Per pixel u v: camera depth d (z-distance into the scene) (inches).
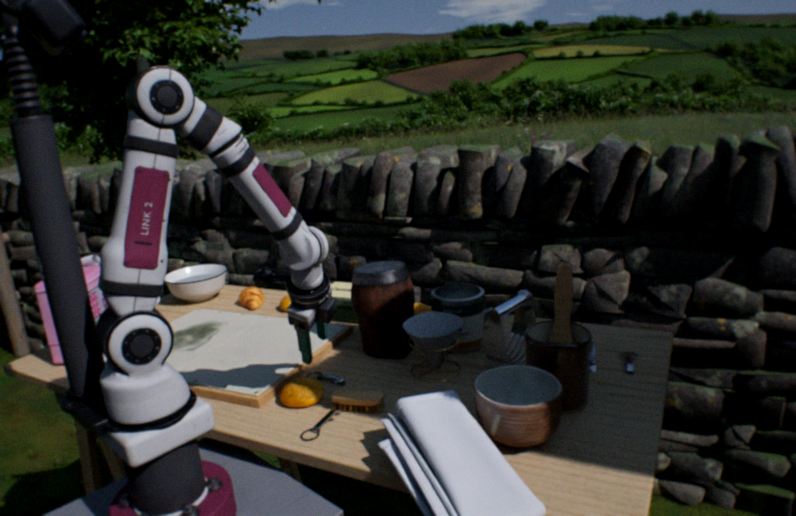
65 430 97.10
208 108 28.36
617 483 29.15
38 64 233.23
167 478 29.35
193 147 28.75
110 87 270.69
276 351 46.49
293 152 99.58
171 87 26.59
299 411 38.75
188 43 189.32
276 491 34.11
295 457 34.60
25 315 132.44
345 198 85.25
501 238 75.38
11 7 25.65
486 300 77.73
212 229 100.34
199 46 222.84
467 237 78.01
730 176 60.09
